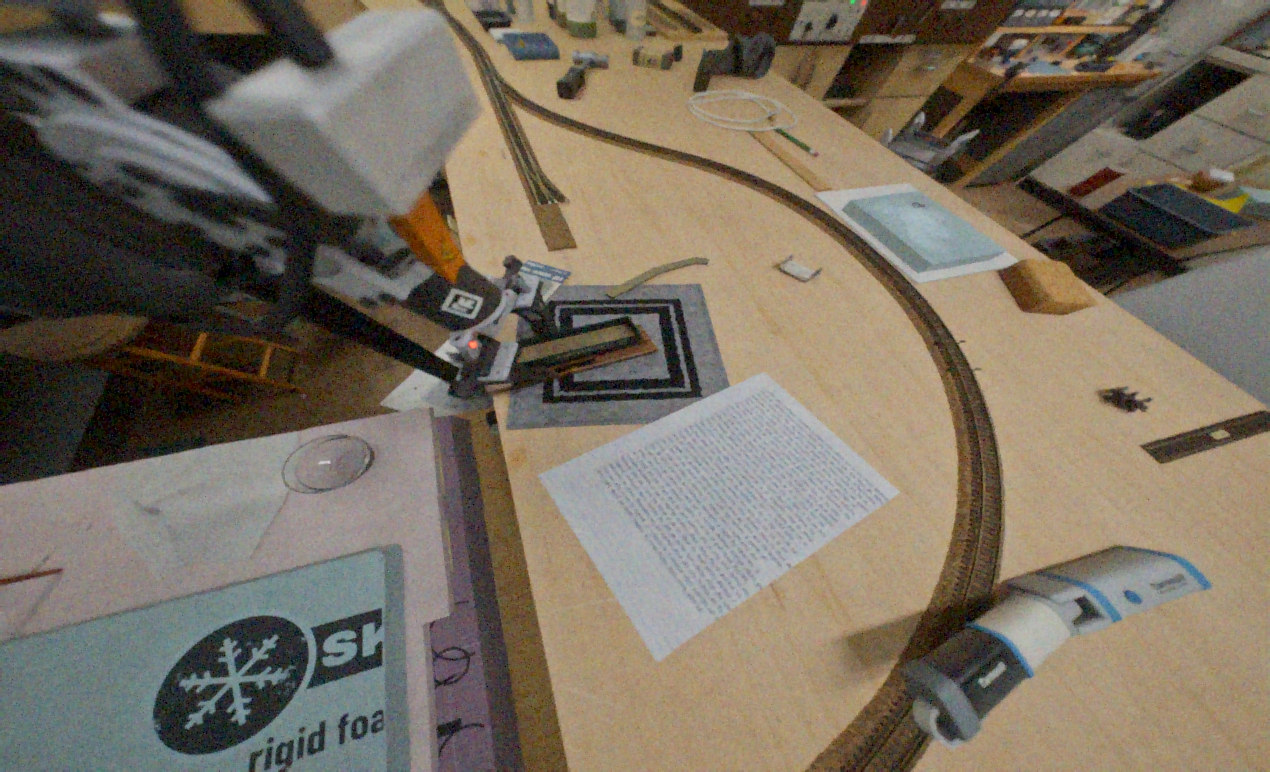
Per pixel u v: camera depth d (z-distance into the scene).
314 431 0.405
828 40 1.273
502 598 0.387
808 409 0.286
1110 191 1.121
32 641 0.274
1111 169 1.007
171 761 0.245
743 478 0.251
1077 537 0.244
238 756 0.248
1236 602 0.228
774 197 0.449
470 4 0.741
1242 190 1.089
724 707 0.185
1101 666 0.205
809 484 0.252
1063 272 0.363
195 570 0.327
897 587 0.220
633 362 0.296
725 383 0.290
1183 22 1.725
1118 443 0.287
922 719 0.152
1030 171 2.528
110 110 0.065
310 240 0.093
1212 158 1.765
